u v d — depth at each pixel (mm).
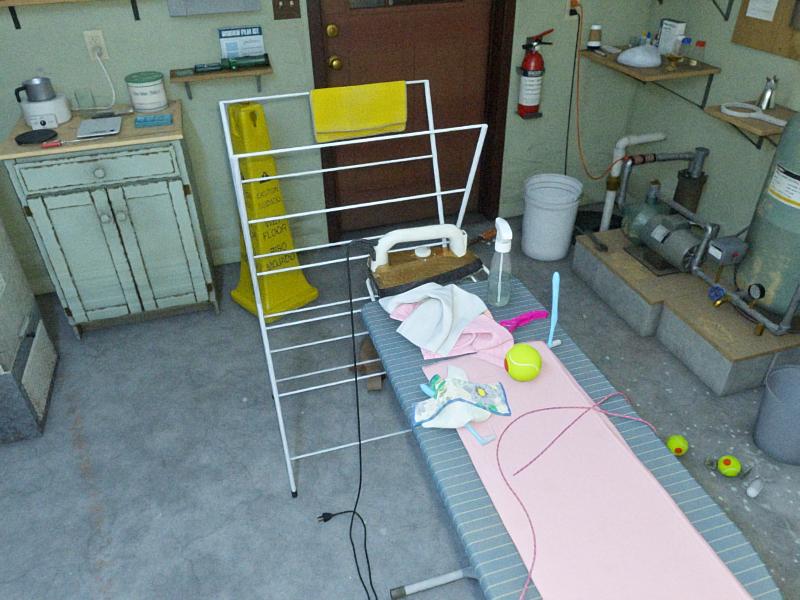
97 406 2346
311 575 1762
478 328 1196
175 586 1742
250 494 1997
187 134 2790
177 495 2000
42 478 2067
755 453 2097
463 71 3125
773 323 2180
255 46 2639
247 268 2782
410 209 3478
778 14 2434
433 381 1079
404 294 1270
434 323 1234
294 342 2645
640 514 885
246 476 2058
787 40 2417
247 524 1905
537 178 3159
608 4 3042
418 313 1255
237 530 1888
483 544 855
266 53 2627
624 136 3164
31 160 2221
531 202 3028
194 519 1923
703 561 823
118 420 2283
